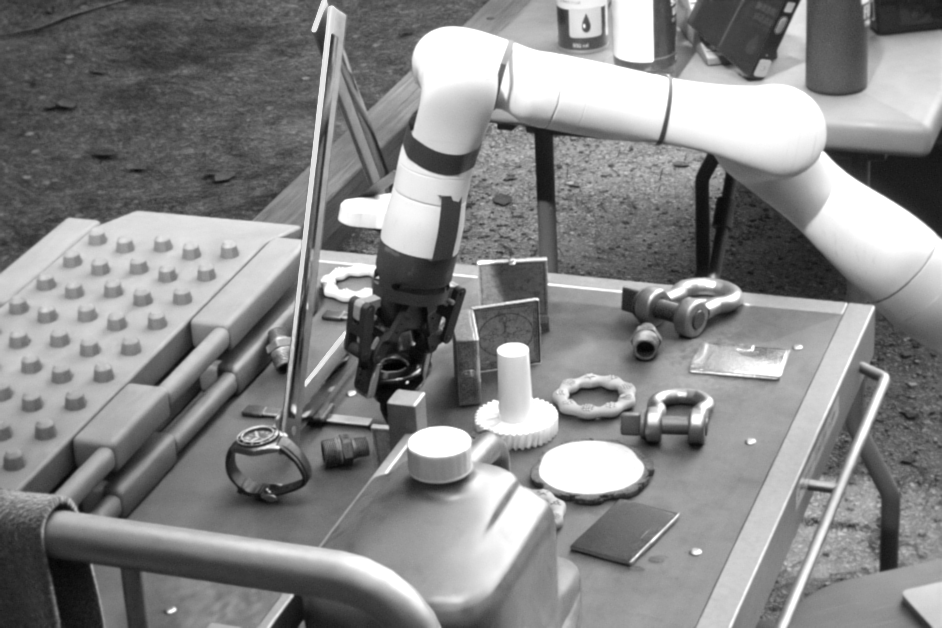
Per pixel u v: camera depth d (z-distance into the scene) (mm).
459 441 1695
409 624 1296
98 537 1346
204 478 2283
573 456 2271
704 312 2505
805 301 2572
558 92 2162
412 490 1697
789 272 4120
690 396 2360
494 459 1790
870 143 2704
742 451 2278
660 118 2185
